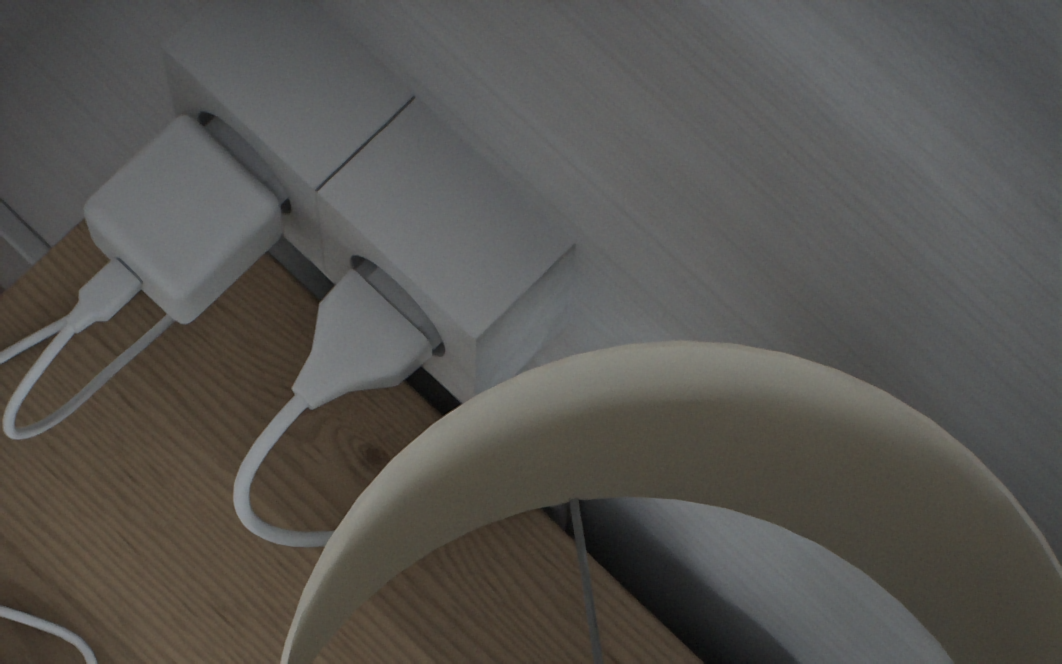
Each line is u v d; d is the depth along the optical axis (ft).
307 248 2.840
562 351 2.937
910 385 2.278
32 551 3.116
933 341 2.175
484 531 3.131
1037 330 2.017
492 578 3.117
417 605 3.108
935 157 1.935
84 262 3.203
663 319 2.619
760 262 2.327
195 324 3.187
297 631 1.919
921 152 1.946
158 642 3.092
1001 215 1.924
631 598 3.115
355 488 3.141
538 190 2.616
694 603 3.285
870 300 2.210
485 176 2.662
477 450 2.056
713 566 3.108
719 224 2.333
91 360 3.174
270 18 2.700
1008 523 1.905
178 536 3.123
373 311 2.713
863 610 2.815
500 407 1.936
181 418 3.158
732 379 1.969
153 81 3.388
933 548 2.160
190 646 3.092
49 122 4.000
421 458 1.932
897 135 1.954
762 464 2.222
